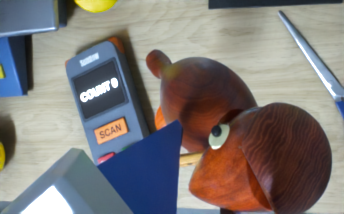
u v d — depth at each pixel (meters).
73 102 0.438
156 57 0.252
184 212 1.331
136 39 0.411
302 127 0.111
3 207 1.542
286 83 0.372
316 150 0.109
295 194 0.109
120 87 0.388
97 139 0.396
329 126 0.365
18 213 0.054
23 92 0.434
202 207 0.405
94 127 0.400
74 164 0.057
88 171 0.059
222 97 0.151
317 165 0.109
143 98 0.414
